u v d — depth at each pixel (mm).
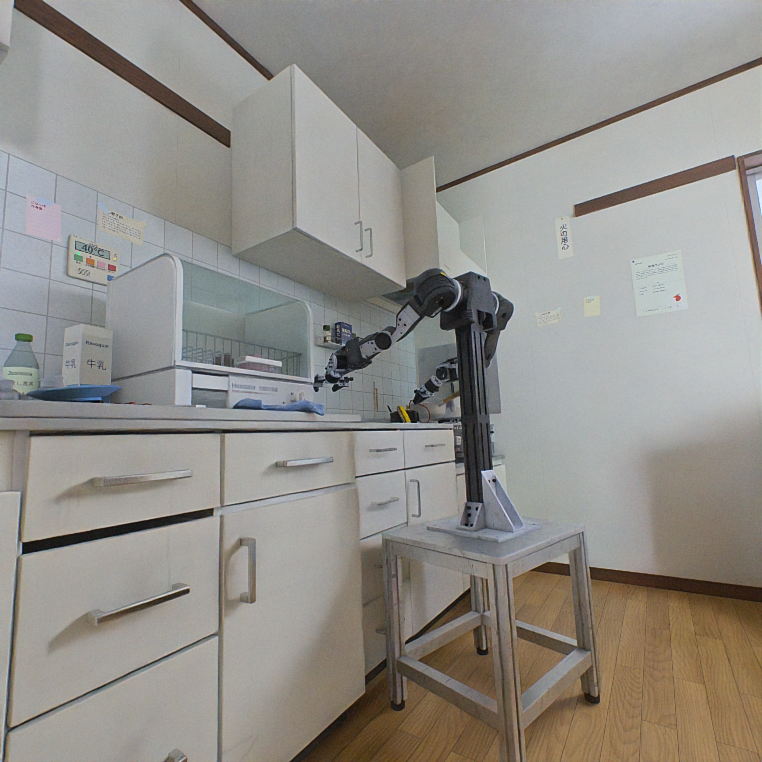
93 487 622
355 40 1722
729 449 1837
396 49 1769
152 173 1362
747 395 1819
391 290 2036
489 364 1533
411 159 2475
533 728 1052
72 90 1186
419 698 1191
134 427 660
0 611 519
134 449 676
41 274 1073
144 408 676
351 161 1727
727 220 1910
